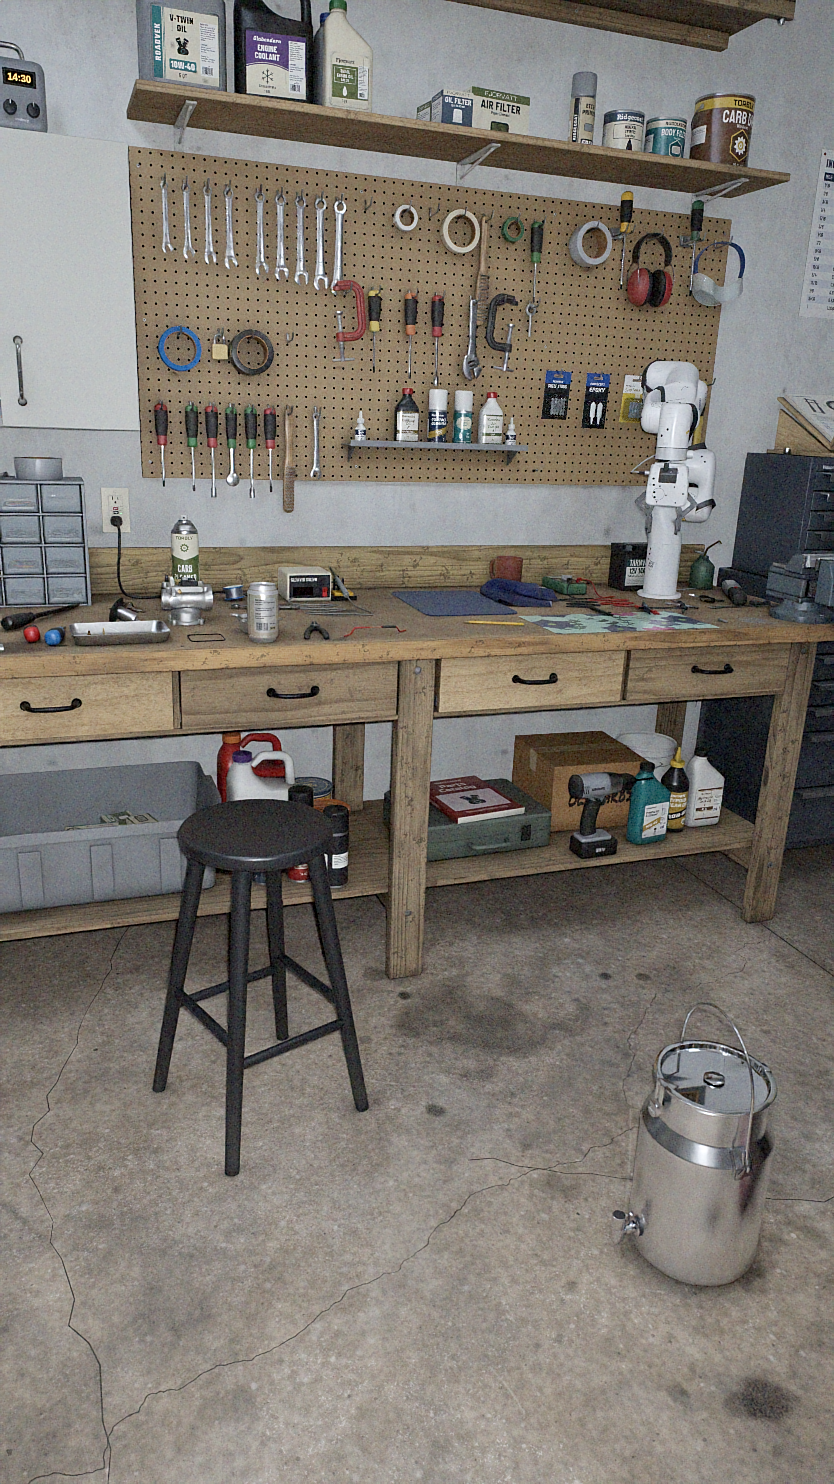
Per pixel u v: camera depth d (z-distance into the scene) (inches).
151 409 99.85
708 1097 63.97
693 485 120.72
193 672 84.11
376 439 108.34
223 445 103.19
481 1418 56.81
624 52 105.86
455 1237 69.29
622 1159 77.28
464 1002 97.23
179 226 95.86
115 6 89.70
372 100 99.05
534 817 107.81
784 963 106.67
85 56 90.05
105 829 90.74
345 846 97.24
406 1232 69.55
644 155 99.49
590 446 117.06
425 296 105.58
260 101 86.76
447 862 104.79
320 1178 74.15
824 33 112.62
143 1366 59.09
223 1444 54.82
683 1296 65.31
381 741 120.26
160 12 85.76
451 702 93.14
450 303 106.68
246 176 96.52
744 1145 63.25
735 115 104.36
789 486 116.55
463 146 97.13
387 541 113.08
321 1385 58.37
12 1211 70.01
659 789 109.69
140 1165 74.72
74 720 81.97
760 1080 65.85
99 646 81.13
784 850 125.39
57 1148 76.09
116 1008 94.03
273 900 82.68
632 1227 67.49
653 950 108.26
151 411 99.91
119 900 94.00
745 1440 56.17
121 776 106.43
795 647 105.32
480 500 115.37
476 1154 77.19
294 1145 77.38
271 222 98.47
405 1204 72.02
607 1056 89.79
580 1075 87.03
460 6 99.21
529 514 117.96
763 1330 63.08
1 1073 84.32
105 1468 53.35
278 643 84.66
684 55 108.08
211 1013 93.84
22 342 86.66
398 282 104.23
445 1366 59.84
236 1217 70.26
